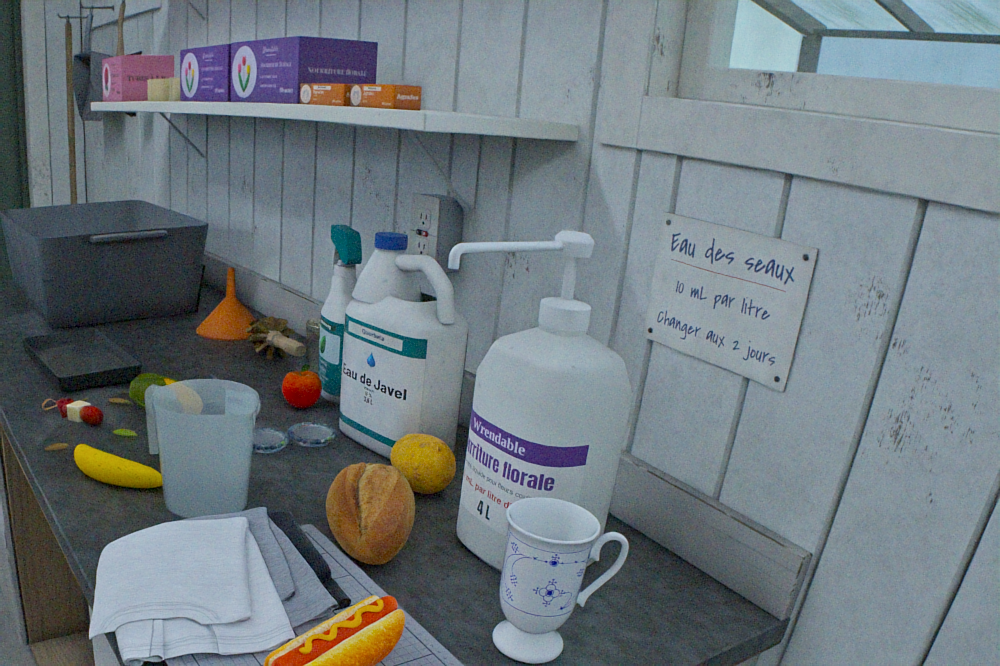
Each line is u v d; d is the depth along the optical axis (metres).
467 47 1.092
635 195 0.906
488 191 1.129
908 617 0.689
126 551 0.864
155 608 0.784
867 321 0.679
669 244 0.868
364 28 1.301
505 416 0.820
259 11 1.610
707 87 0.821
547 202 1.031
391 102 0.941
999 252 0.559
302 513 1.003
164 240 1.703
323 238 1.575
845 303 0.696
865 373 0.692
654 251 0.894
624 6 0.831
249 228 1.862
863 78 0.664
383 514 0.879
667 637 0.782
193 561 0.829
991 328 0.578
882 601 0.713
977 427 0.604
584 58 0.912
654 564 0.907
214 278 2.041
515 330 1.144
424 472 1.010
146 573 0.823
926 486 0.655
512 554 0.716
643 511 0.961
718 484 0.882
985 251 0.569
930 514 0.656
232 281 1.647
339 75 1.161
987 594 0.616
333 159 1.482
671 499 0.918
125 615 0.779
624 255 0.940
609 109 0.892
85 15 2.680
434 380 1.076
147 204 2.085
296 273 1.702
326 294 1.609
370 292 1.103
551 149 1.001
